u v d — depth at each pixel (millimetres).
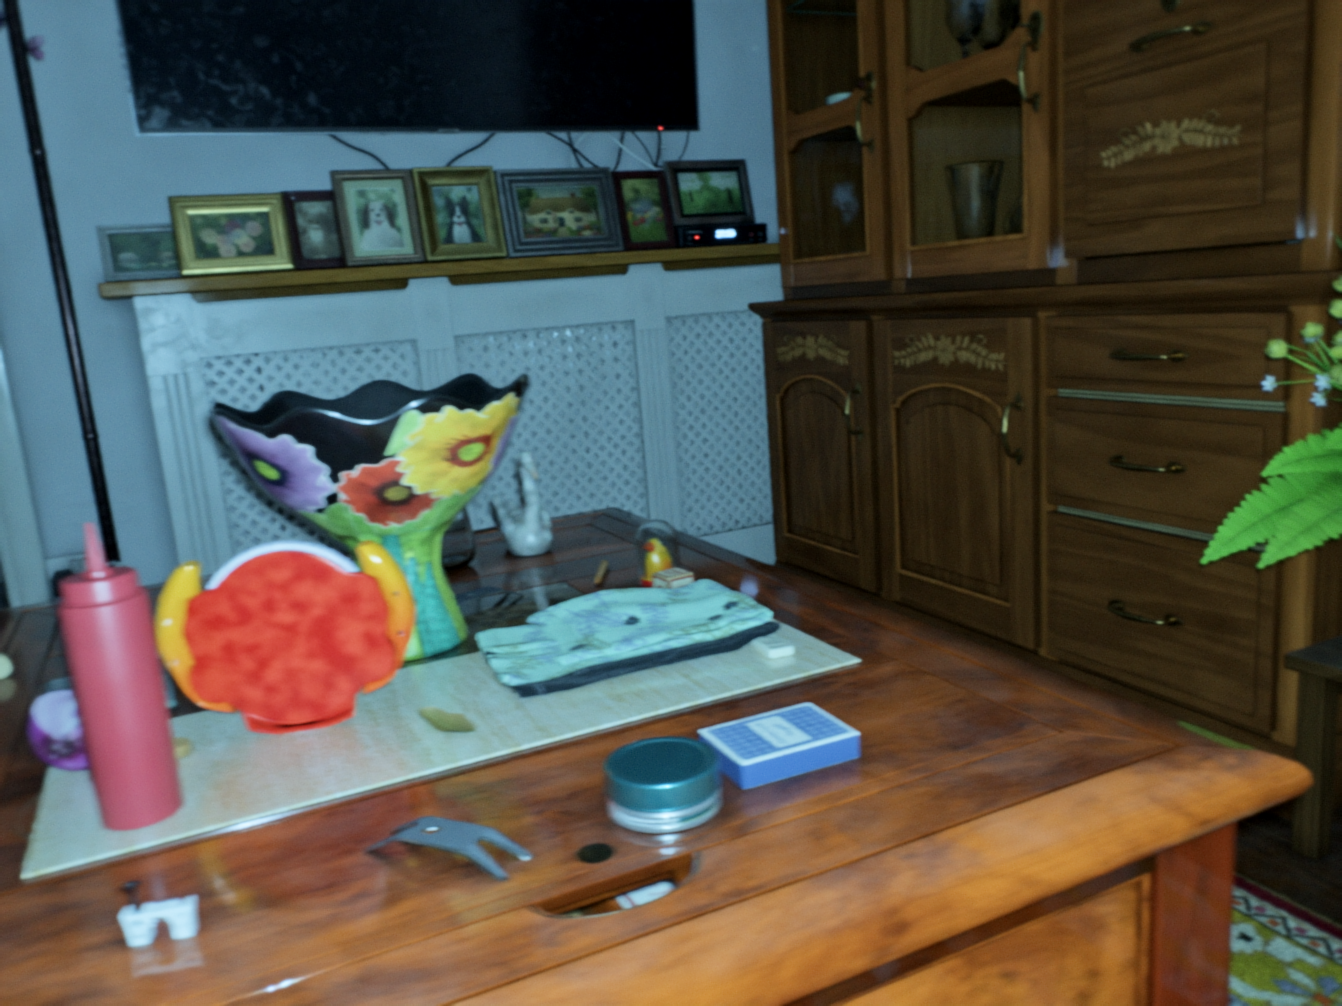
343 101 2301
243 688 840
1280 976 1160
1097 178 1673
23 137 2134
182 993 532
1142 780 672
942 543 2087
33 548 2229
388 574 843
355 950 557
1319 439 1199
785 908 565
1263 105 1414
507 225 2395
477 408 935
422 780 754
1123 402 1642
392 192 2306
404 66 2340
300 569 832
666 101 2622
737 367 2707
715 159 2626
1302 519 1154
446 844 630
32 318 2186
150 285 2079
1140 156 1596
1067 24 1686
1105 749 719
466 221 2376
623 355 2566
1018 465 1862
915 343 2062
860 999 606
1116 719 766
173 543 2365
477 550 1456
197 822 709
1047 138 1755
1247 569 1488
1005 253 1881
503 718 847
